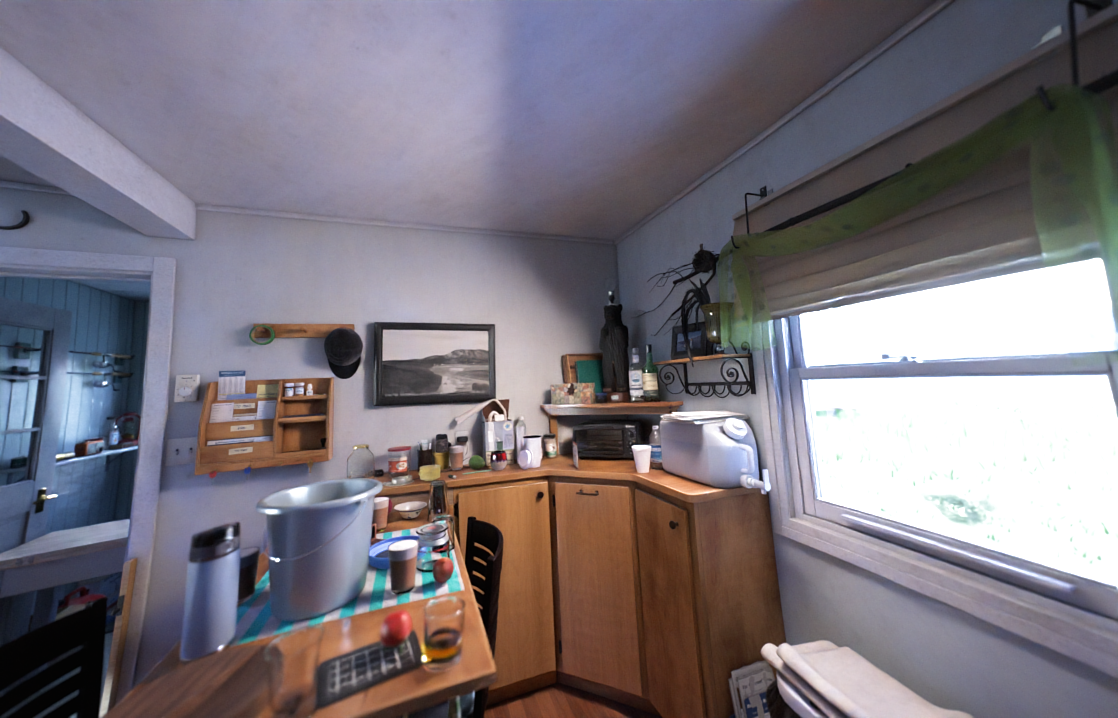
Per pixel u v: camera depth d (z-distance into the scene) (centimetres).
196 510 182.9
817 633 140.3
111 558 221.0
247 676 77.0
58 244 179.4
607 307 236.8
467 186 189.1
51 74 121.7
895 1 107.8
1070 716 92.0
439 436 213.6
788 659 112.6
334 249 213.6
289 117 137.5
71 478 287.7
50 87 125.8
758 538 152.9
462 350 224.9
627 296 258.5
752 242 149.6
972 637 104.3
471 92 128.9
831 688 102.2
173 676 77.9
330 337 198.5
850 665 114.3
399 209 209.6
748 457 147.1
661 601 161.3
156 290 186.1
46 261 176.5
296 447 197.1
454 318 230.4
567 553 191.9
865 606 125.8
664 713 161.1
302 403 200.0
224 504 186.2
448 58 115.4
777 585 153.2
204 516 183.6
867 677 110.4
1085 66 85.6
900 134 113.4
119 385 326.5
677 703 153.1
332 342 197.0
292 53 112.7
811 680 106.0
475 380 225.5
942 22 108.7
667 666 158.4
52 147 124.8
